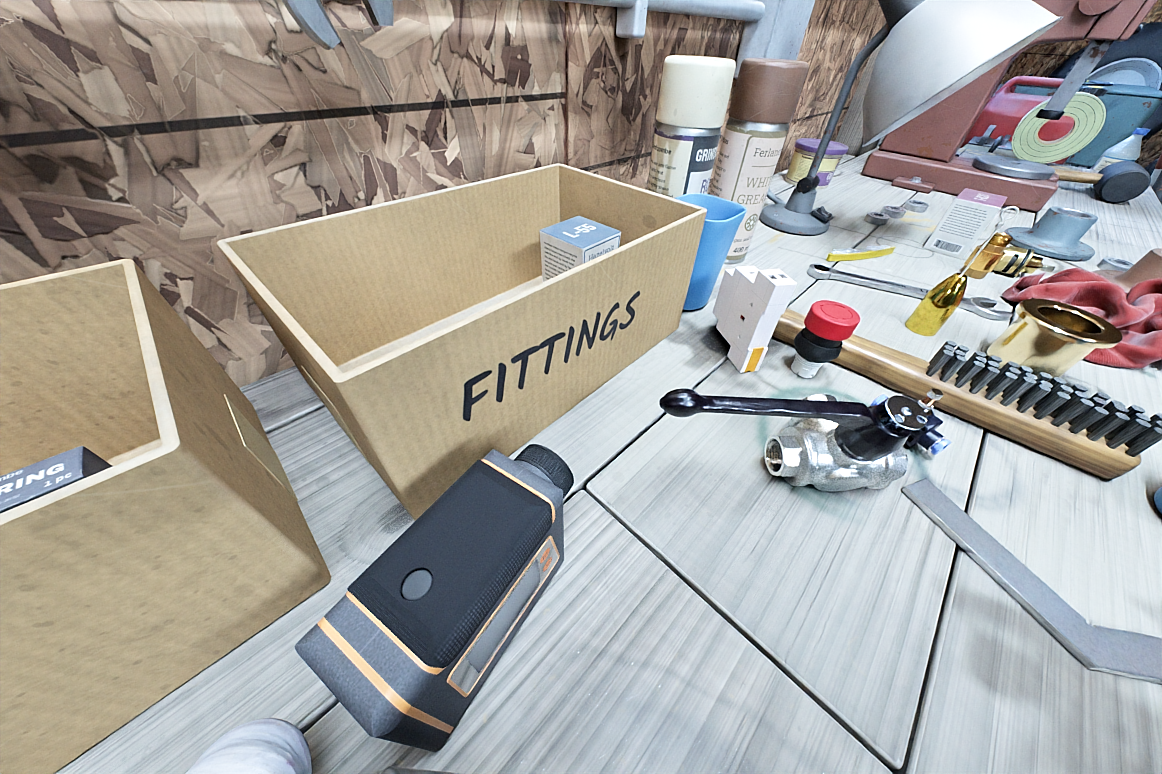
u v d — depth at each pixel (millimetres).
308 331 278
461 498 151
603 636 182
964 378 285
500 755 151
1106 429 249
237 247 227
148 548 126
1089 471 262
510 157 364
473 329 178
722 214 370
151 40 192
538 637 181
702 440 273
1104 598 205
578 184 370
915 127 765
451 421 197
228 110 222
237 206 245
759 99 372
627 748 154
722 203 366
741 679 172
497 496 152
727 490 243
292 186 259
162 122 207
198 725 154
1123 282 462
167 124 209
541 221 393
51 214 196
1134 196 735
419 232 304
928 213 665
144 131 204
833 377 330
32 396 201
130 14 184
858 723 163
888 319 403
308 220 248
